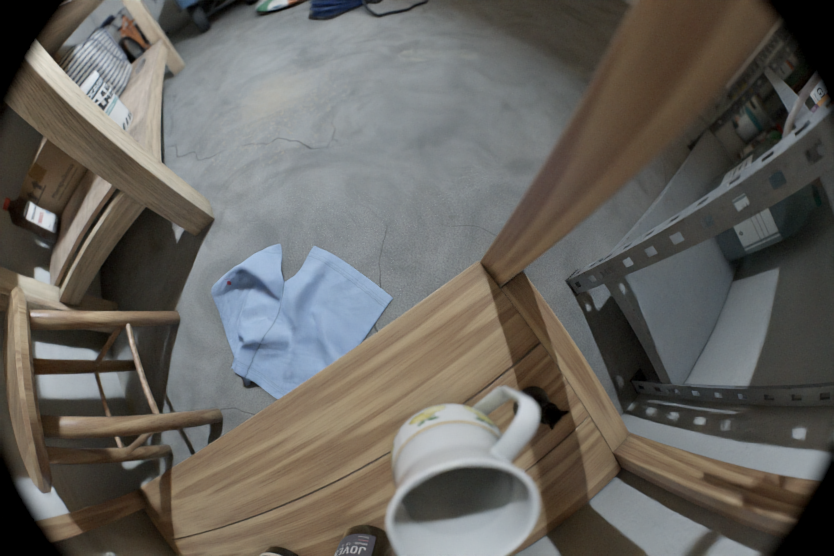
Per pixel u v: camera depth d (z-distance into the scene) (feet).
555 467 0.974
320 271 1.602
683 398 1.002
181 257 1.691
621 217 1.706
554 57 2.184
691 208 0.632
